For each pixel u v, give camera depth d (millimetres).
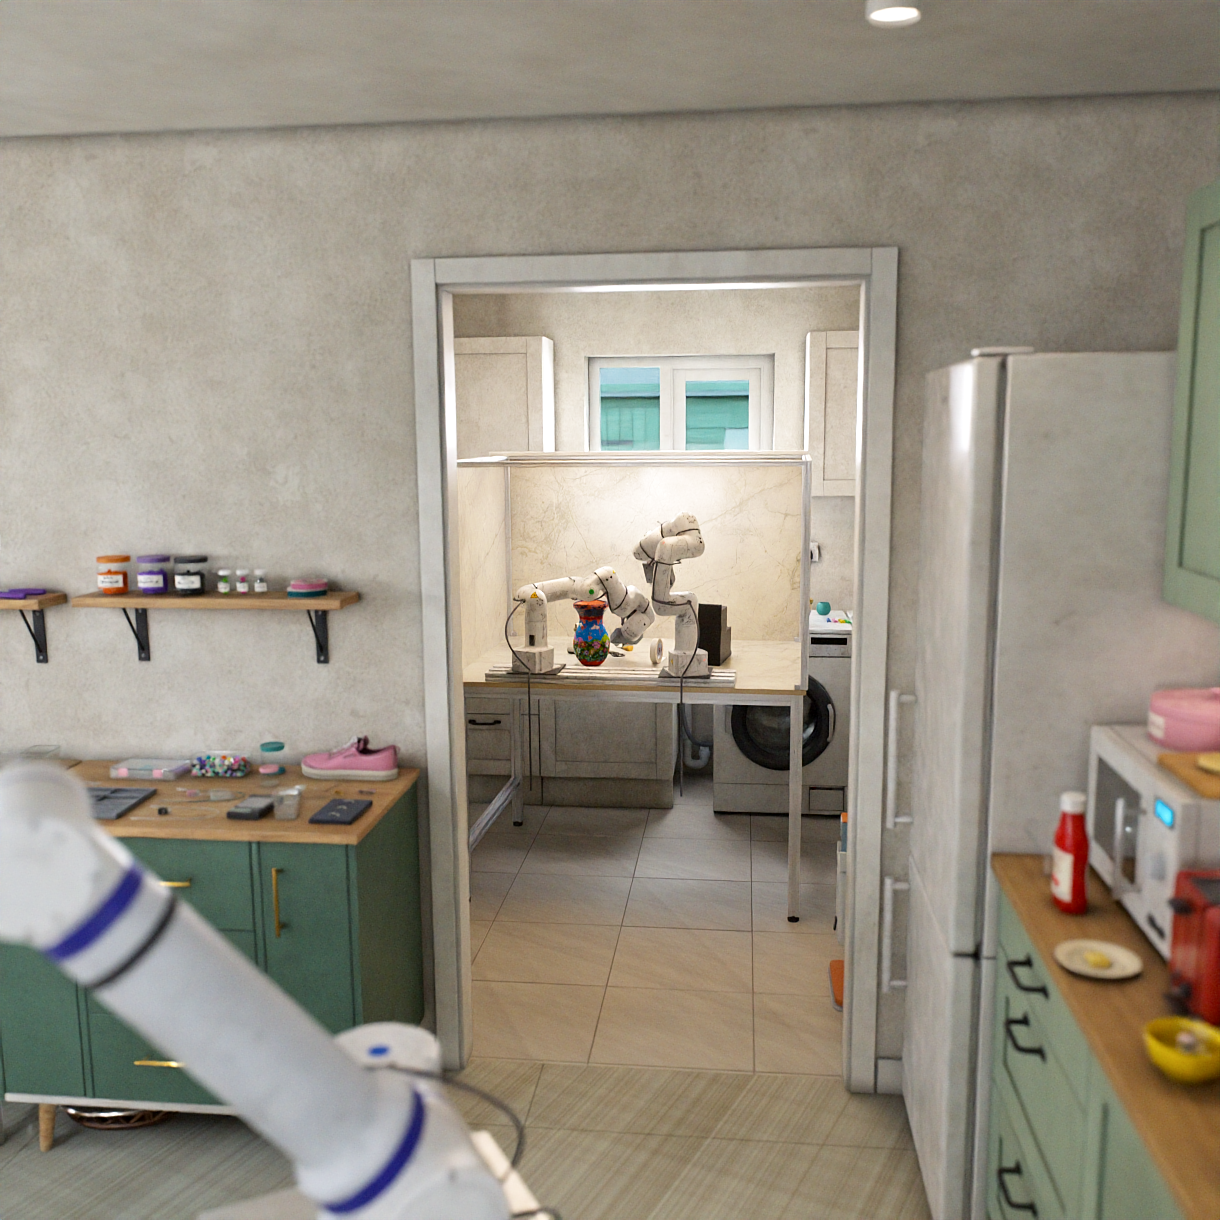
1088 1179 1728
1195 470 2056
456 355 5429
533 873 4658
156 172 2962
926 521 2726
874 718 2956
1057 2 2083
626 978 3772
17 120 2820
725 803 5314
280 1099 1245
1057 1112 1925
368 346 2969
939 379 2563
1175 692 2151
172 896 1214
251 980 1247
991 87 2613
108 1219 2646
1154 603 2221
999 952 2334
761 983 3730
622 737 5352
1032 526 2225
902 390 2839
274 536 3075
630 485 4944
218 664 3148
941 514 2520
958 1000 2385
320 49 2307
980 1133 2424
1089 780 2239
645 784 5414
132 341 3037
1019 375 2185
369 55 2347
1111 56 2396
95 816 2726
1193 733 2017
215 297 2994
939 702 2523
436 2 2056
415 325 2934
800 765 4090
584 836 5071
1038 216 2744
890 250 2779
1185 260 2093
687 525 4058
